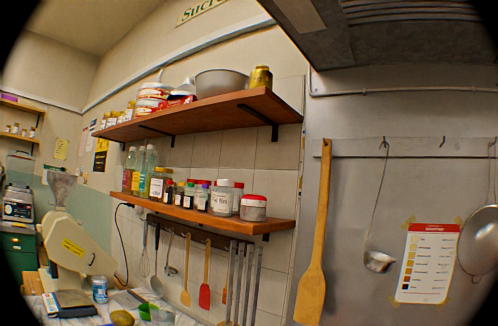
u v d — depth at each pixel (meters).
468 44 0.352
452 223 0.415
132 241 1.113
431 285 0.410
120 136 1.126
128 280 1.111
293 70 0.743
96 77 2.140
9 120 1.367
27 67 1.464
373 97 0.581
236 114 0.672
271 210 0.701
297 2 0.402
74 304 0.551
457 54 0.408
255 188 0.744
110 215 1.326
